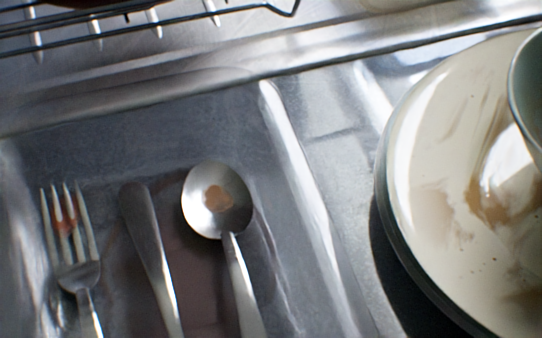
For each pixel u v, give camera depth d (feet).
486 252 1.593
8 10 2.036
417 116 1.786
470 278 1.542
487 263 1.574
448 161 1.731
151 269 1.606
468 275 1.547
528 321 1.482
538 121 1.701
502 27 2.105
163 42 2.098
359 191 1.797
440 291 1.539
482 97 1.838
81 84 1.984
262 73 1.995
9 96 1.963
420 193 1.667
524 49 1.657
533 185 1.724
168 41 2.100
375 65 2.027
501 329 1.463
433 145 1.749
